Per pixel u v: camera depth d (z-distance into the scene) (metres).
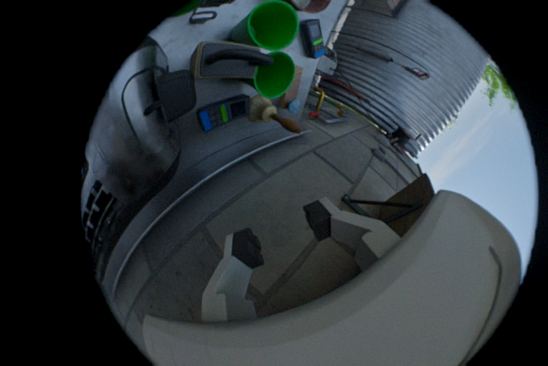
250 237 0.053
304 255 0.216
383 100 0.839
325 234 0.059
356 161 0.450
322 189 0.315
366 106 0.998
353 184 0.370
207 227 0.175
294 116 0.357
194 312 0.077
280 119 0.207
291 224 0.241
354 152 0.489
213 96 0.119
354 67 0.730
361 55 0.580
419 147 0.877
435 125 0.602
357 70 0.741
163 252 0.102
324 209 0.057
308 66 0.202
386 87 0.716
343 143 0.502
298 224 0.245
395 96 0.718
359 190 0.362
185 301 0.080
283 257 0.201
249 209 0.227
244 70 0.070
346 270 0.218
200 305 0.093
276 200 0.258
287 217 0.246
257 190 0.255
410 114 0.741
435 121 0.581
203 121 0.127
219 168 0.203
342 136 0.555
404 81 0.542
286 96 0.239
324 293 0.180
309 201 0.283
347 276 0.211
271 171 0.297
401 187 0.501
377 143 0.723
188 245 0.141
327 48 0.470
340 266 0.219
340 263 0.223
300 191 0.290
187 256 0.129
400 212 0.224
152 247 0.089
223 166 0.208
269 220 0.230
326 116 0.669
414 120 0.744
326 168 0.366
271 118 0.220
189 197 0.184
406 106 0.711
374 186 0.405
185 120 0.105
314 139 0.442
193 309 0.080
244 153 0.244
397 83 0.605
